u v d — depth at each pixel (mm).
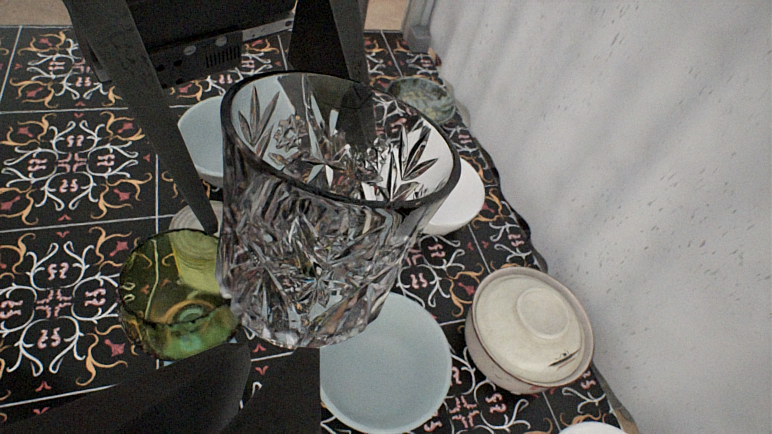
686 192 478
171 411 90
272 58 872
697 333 481
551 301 549
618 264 575
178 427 94
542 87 674
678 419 516
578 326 547
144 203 632
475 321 538
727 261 438
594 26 560
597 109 581
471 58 839
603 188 586
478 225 724
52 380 483
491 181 788
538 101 684
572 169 634
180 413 95
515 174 737
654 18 492
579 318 574
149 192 644
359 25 219
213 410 114
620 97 544
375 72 907
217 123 699
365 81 226
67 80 740
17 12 2058
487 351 515
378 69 915
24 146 649
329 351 528
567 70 610
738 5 413
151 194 643
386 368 552
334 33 215
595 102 581
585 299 638
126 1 178
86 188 629
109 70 162
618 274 579
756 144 410
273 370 534
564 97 619
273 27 248
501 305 540
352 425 457
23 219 584
